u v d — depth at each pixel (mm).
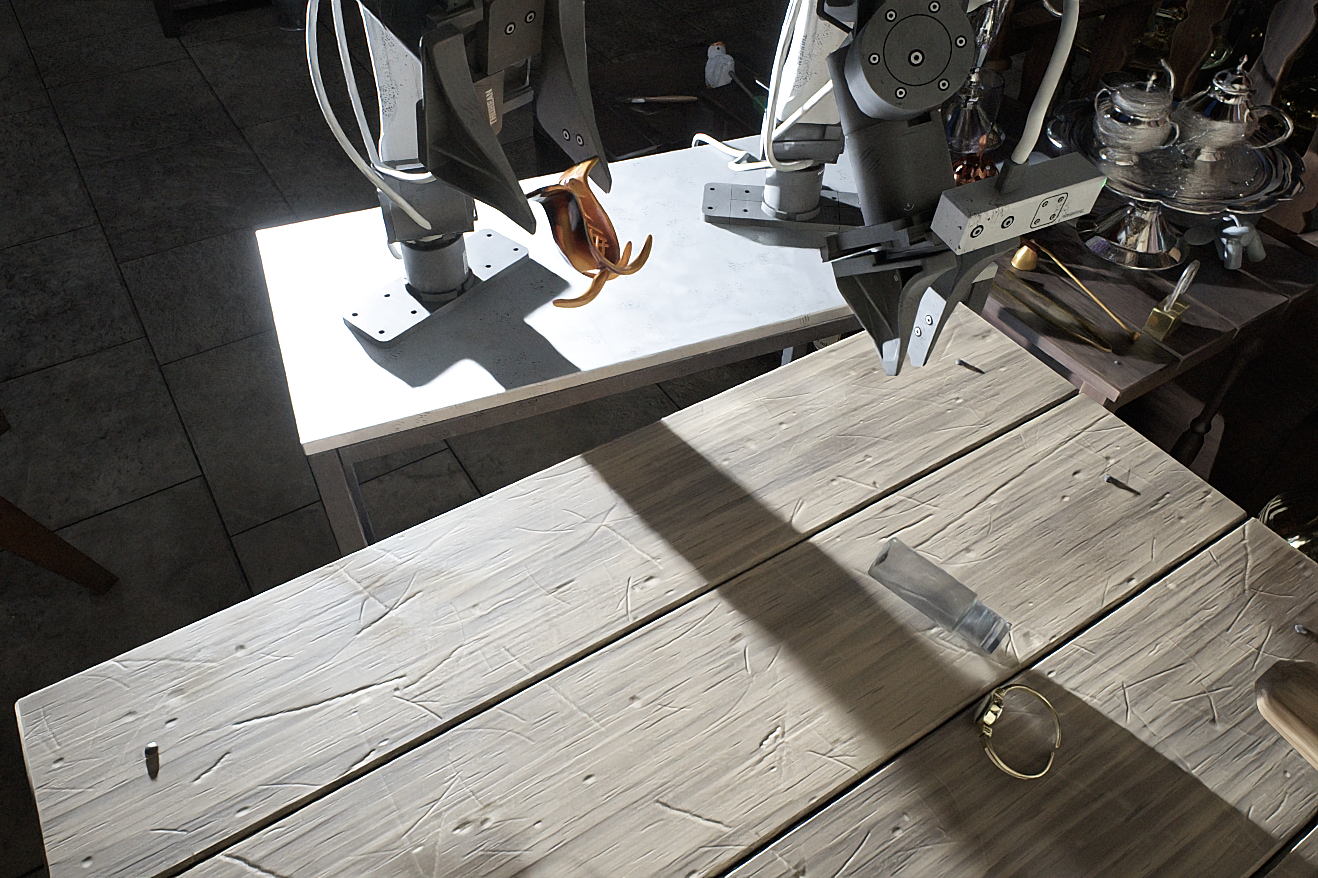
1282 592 708
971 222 469
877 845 572
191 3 3289
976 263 561
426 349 904
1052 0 1710
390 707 628
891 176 552
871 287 604
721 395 846
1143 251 1408
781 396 846
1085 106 1431
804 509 755
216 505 1855
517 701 633
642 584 701
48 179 2658
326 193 2638
